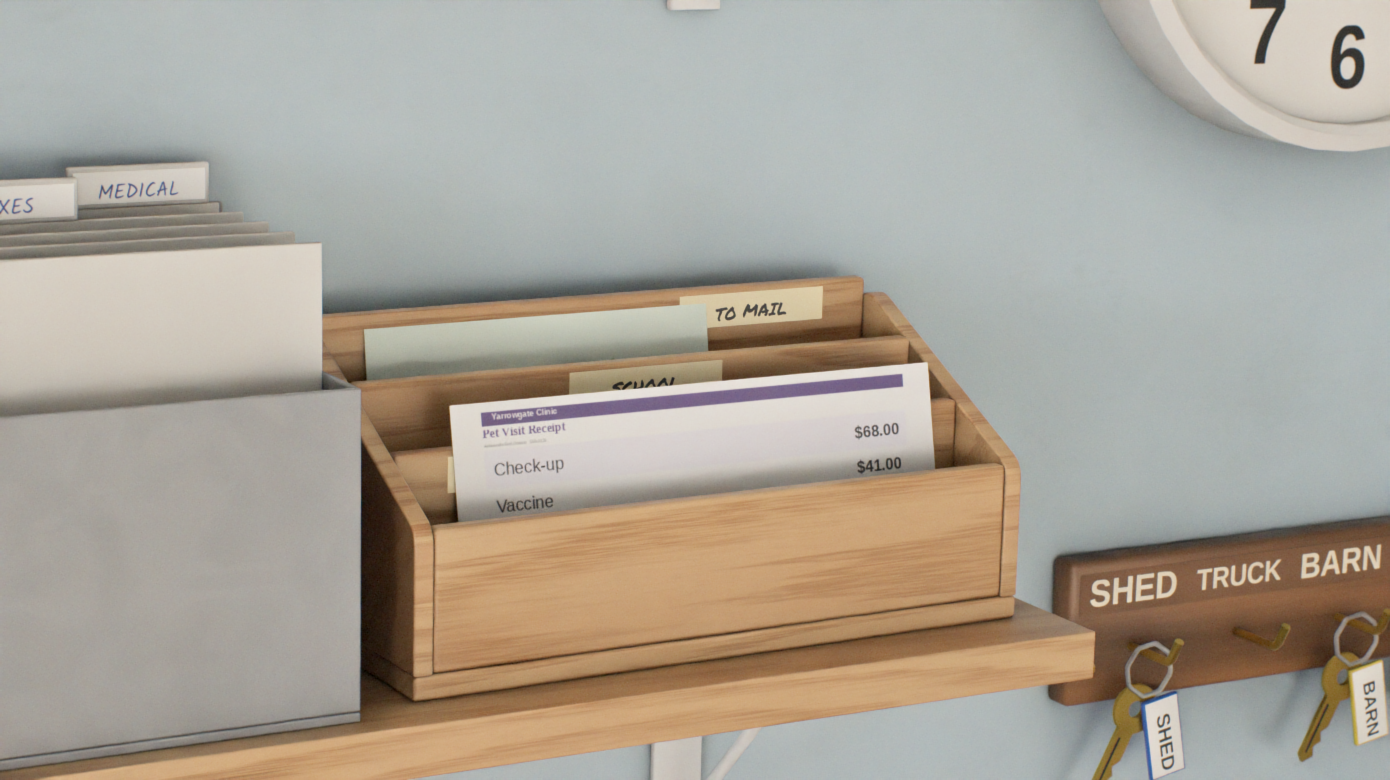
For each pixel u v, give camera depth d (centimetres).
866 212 136.9
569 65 128.5
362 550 117.0
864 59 135.4
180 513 106.8
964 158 138.9
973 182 139.4
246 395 110.4
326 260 124.9
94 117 119.1
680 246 132.7
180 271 108.3
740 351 127.0
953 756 144.8
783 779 140.4
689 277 133.2
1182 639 148.1
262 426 107.7
